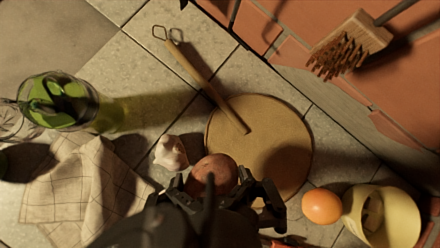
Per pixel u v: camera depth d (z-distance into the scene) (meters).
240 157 0.396
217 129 0.393
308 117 0.435
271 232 0.397
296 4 0.286
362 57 0.204
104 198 0.331
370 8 0.230
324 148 0.432
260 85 0.429
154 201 0.217
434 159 0.353
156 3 0.420
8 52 0.383
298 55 0.370
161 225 0.074
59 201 0.348
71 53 0.398
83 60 0.399
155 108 0.395
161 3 0.421
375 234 0.415
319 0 0.260
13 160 0.353
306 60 0.367
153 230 0.073
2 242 0.339
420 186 0.441
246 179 0.240
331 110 0.426
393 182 0.444
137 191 0.367
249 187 0.224
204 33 0.426
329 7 0.259
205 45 0.423
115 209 0.354
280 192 0.403
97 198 0.325
